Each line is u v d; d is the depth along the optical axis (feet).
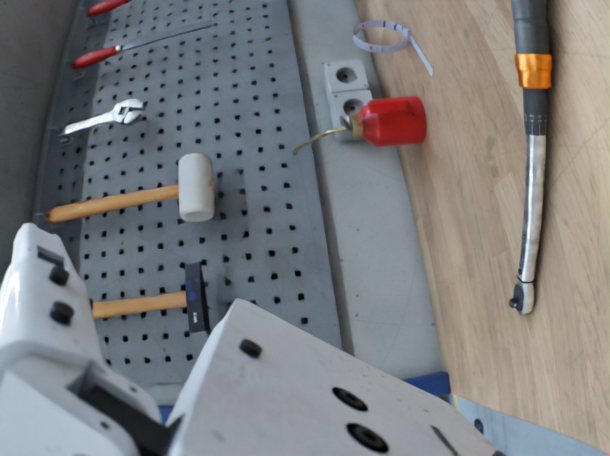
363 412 0.220
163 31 2.302
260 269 2.005
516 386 1.098
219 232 2.069
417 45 1.591
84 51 2.533
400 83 1.973
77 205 1.964
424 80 1.611
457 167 1.435
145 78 2.400
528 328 1.021
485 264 1.298
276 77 2.347
